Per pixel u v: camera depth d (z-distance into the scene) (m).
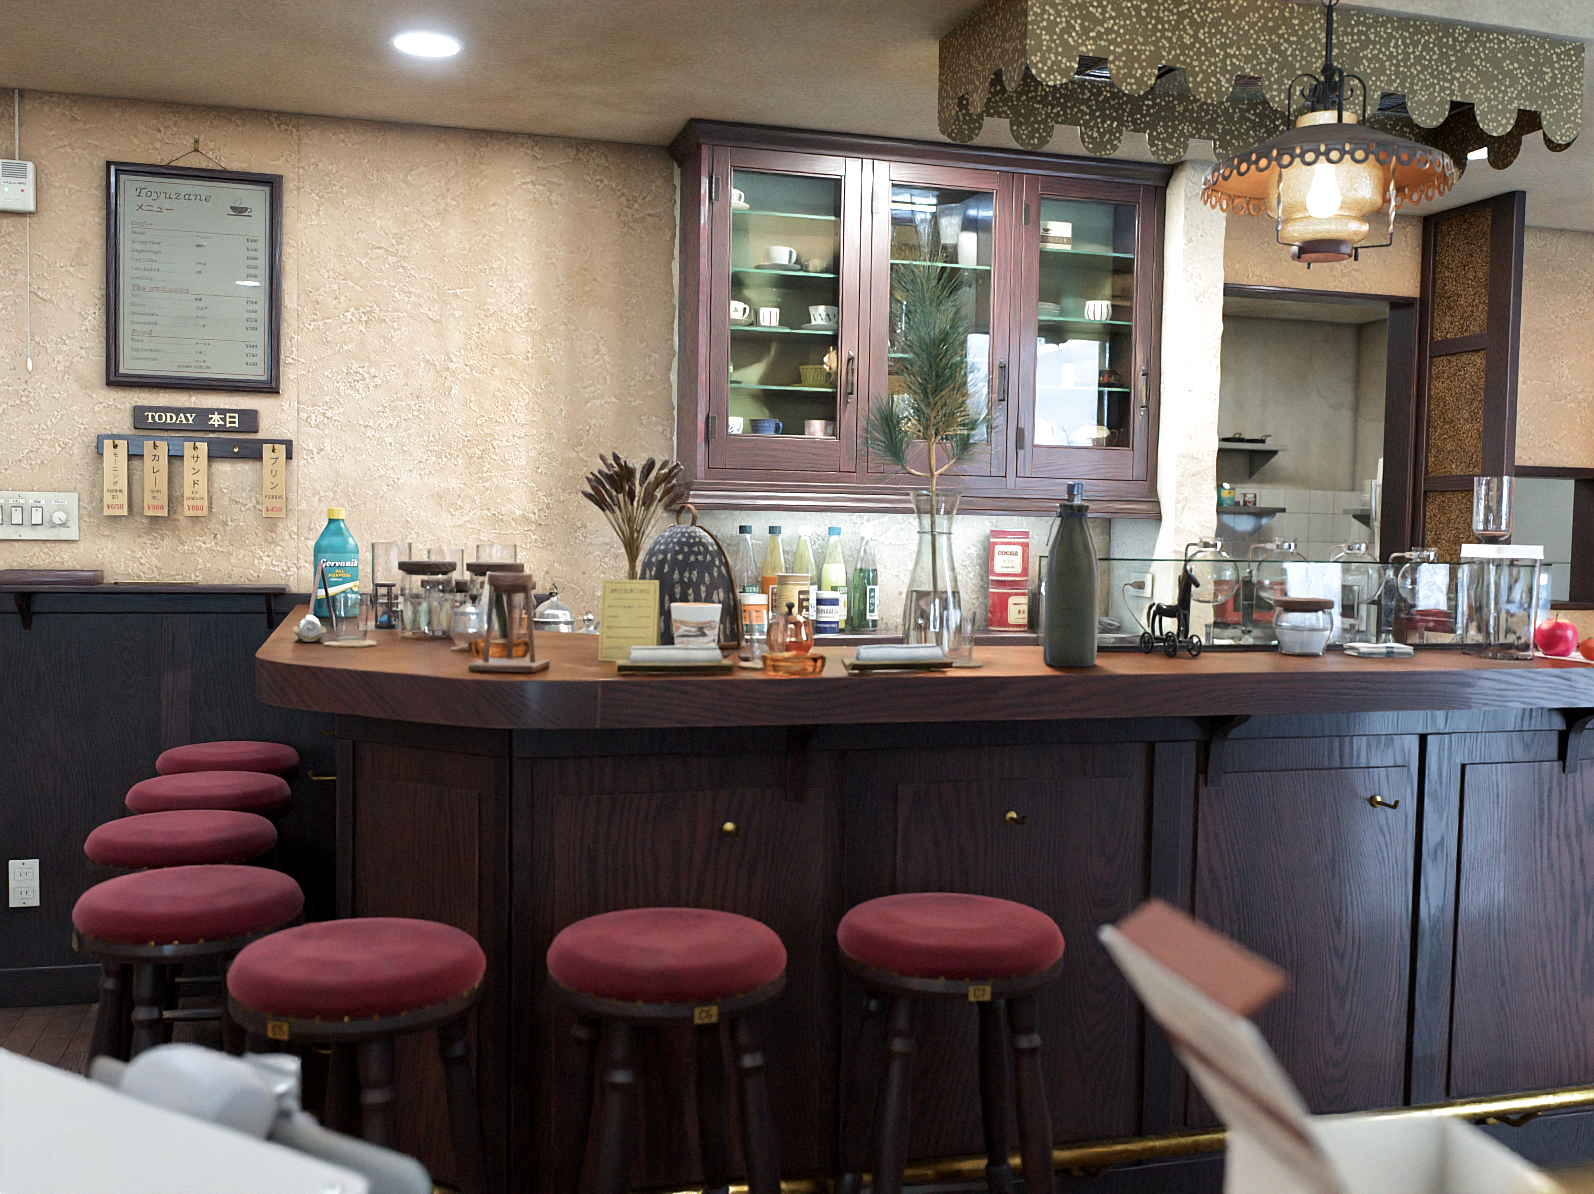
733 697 2.153
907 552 4.296
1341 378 7.807
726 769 2.384
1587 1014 2.900
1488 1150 0.742
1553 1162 2.892
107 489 3.652
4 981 3.672
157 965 2.096
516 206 3.928
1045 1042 2.567
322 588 3.276
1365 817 2.726
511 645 2.257
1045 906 2.552
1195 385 4.115
